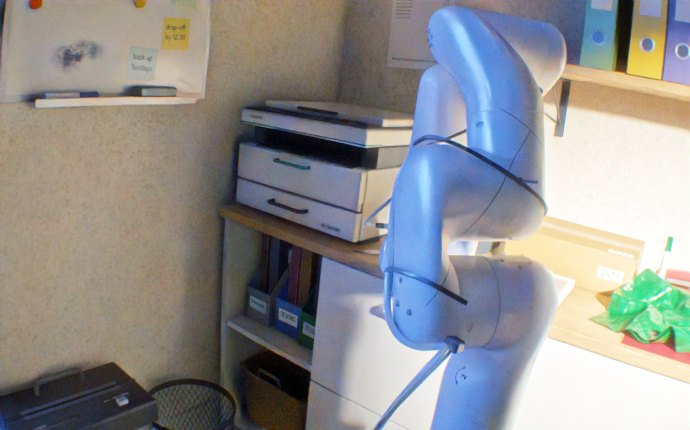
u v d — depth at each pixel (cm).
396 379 110.8
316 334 123.7
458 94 67.8
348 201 117.6
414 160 50.9
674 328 77.7
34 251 103.2
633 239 116.5
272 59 146.2
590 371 84.3
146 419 107.6
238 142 144.0
